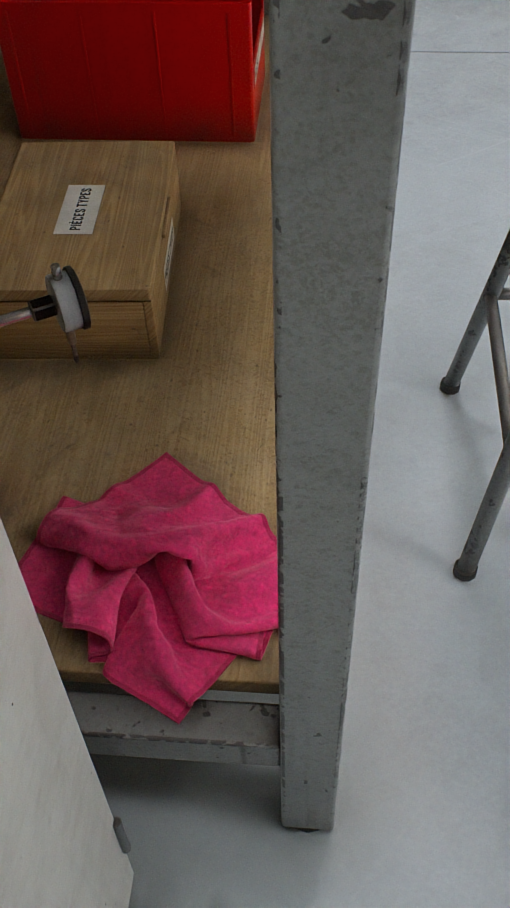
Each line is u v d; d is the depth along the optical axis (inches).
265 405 39.51
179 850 35.07
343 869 34.44
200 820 35.79
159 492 36.38
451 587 42.47
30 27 49.65
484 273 57.60
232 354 41.70
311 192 14.56
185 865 34.70
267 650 31.72
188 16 48.51
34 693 20.00
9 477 37.25
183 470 37.10
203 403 39.70
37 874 20.80
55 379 40.96
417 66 75.74
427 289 56.73
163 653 30.65
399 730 37.97
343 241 15.19
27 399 40.18
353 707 38.70
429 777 36.64
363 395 17.76
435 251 59.24
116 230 41.54
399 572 43.09
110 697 31.60
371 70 13.02
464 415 49.62
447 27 80.28
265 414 39.15
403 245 59.76
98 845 26.75
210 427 38.75
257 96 54.08
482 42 78.21
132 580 32.76
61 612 32.87
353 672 39.77
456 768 36.85
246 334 42.57
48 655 20.92
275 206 14.83
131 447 38.13
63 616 32.76
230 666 31.36
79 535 33.31
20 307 39.59
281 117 13.66
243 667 31.32
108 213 42.44
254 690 31.35
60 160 45.58
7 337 40.89
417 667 39.84
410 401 50.43
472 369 51.95
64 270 32.64
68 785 23.14
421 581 42.73
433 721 38.19
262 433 38.43
